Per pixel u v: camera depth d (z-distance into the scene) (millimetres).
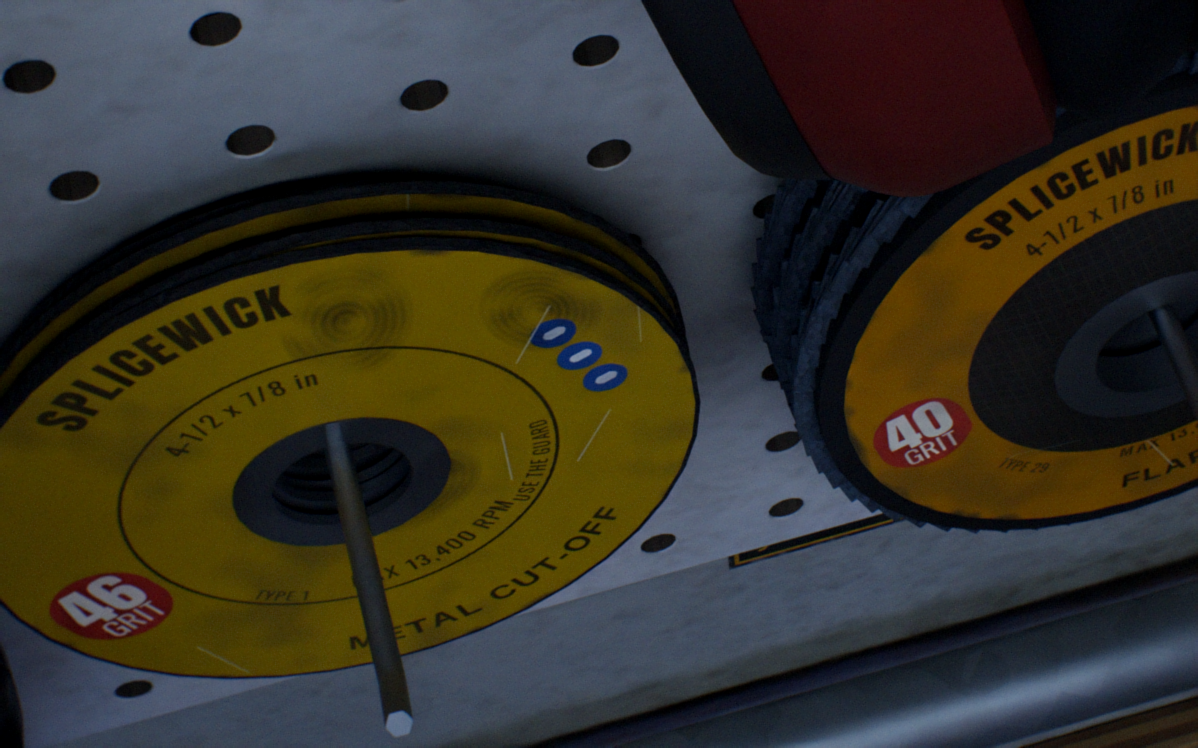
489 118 401
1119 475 466
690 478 506
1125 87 272
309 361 402
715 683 640
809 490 522
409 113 395
